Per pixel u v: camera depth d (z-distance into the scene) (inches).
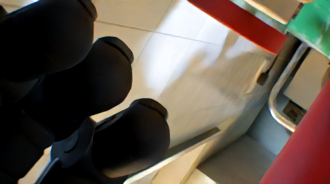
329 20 15.17
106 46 4.07
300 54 44.31
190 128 39.88
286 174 9.48
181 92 30.38
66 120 4.24
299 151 9.41
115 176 4.60
